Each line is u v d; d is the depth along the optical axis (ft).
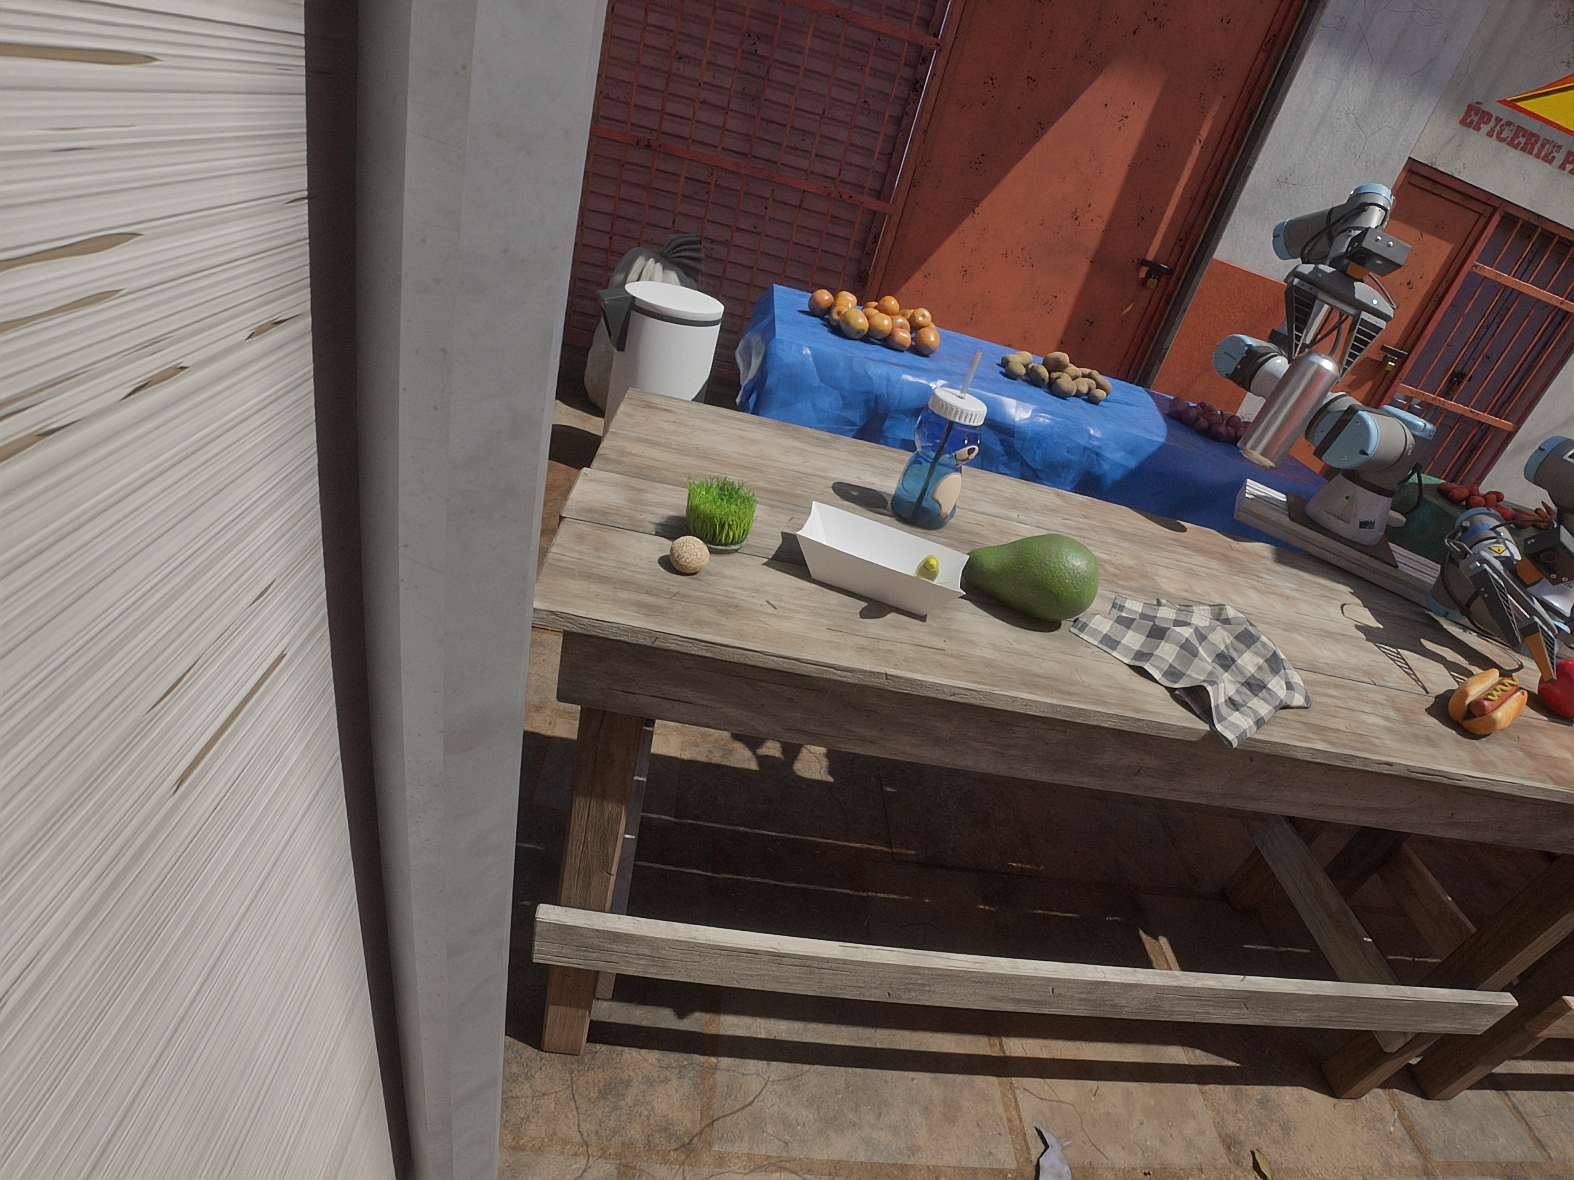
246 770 0.985
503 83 0.798
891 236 10.748
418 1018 1.709
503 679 1.285
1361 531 3.982
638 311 7.362
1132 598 2.967
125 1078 0.801
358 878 1.519
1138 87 9.911
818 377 6.449
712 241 11.091
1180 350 11.674
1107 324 11.626
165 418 0.698
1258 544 3.996
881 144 10.471
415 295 0.886
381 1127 2.011
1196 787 2.545
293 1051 1.297
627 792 2.524
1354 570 4.017
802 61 9.539
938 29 9.684
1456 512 8.805
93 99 0.533
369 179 0.876
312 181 0.860
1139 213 10.778
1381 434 3.580
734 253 11.161
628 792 2.528
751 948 2.890
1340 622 3.376
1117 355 11.890
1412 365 12.475
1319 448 3.754
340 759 1.320
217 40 0.647
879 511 3.011
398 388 0.945
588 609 2.016
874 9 9.622
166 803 0.811
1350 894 5.301
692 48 9.737
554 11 0.795
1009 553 2.533
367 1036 1.750
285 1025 1.245
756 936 2.929
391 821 1.420
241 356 0.801
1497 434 13.038
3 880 0.590
